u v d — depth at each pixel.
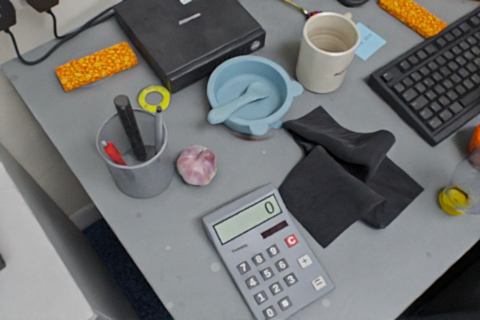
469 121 0.687
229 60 0.666
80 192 1.195
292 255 0.566
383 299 0.558
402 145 0.662
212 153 0.606
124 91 0.684
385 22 0.774
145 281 1.270
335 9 0.783
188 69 0.659
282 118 0.674
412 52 0.712
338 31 0.670
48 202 0.965
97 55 0.693
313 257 0.566
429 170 0.645
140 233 0.583
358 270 0.574
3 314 0.512
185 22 0.701
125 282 1.267
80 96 0.677
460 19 0.750
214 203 0.607
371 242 0.591
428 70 0.696
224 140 0.653
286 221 0.585
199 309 0.543
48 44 0.719
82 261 0.846
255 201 0.577
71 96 0.676
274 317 0.532
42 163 0.999
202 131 0.658
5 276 0.531
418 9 0.772
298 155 0.647
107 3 0.783
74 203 1.218
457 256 0.588
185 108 0.675
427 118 0.661
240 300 0.550
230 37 0.691
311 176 0.610
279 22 0.763
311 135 0.626
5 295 0.521
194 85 0.695
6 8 0.603
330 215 0.602
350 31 0.651
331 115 0.681
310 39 0.683
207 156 0.595
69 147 0.636
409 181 0.633
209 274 0.563
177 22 0.700
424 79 0.698
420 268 0.578
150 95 0.683
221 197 0.611
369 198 0.574
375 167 0.587
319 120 0.672
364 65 0.729
